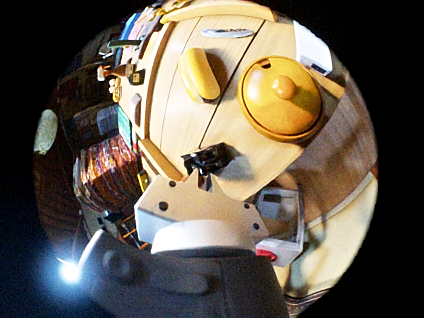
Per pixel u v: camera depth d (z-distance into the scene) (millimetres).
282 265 401
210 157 199
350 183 294
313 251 411
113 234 2807
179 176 363
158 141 380
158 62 196
